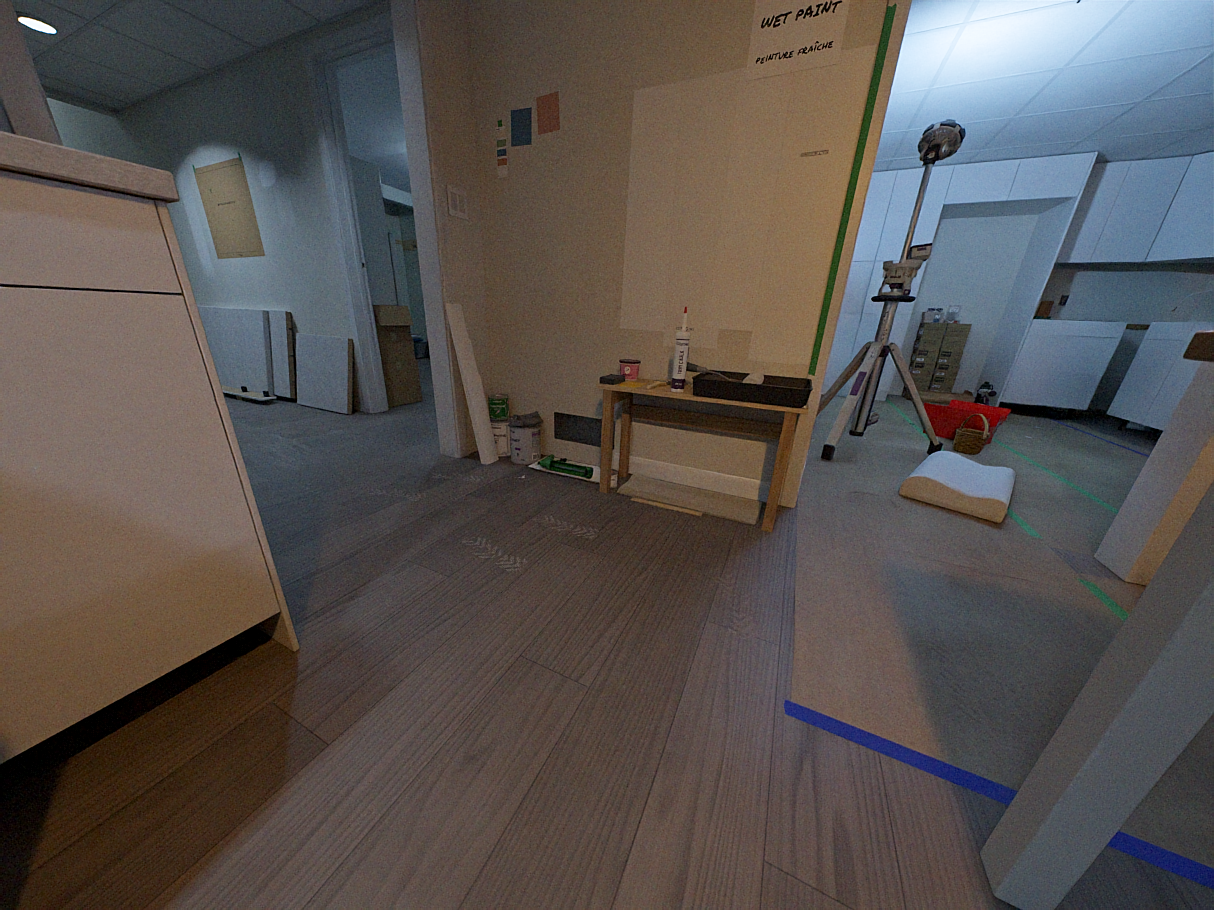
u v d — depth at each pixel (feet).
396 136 11.686
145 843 1.853
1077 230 11.474
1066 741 1.582
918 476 5.855
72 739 2.272
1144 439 10.164
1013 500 6.084
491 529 4.652
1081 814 1.537
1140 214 10.899
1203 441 3.670
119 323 1.877
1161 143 9.775
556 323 6.304
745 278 4.969
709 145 4.717
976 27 6.314
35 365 1.690
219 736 2.320
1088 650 3.230
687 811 2.061
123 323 1.888
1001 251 12.998
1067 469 7.606
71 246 1.717
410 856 1.847
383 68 8.386
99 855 1.806
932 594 3.834
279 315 9.736
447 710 2.528
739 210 4.781
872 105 3.985
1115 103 8.194
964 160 11.224
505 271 6.423
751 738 2.437
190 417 2.161
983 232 13.047
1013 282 13.091
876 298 7.466
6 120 2.604
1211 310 11.145
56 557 1.836
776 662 2.992
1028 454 8.453
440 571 3.867
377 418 9.081
